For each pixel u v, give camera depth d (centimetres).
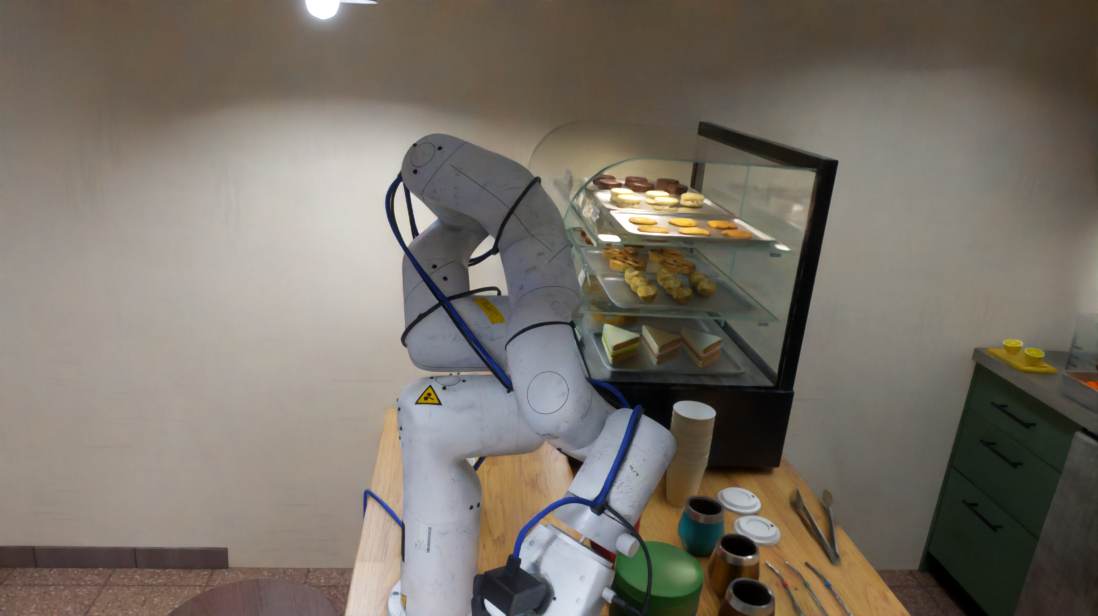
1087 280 253.9
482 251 230.7
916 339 254.8
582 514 73.0
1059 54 228.3
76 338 227.3
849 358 254.7
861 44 221.7
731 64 220.0
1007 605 240.5
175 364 232.8
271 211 220.8
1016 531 238.2
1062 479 217.0
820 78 223.8
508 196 84.8
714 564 124.4
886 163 234.1
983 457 254.3
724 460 163.0
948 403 264.2
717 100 222.9
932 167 235.9
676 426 145.6
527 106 218.3
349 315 233.1
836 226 239.1
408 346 91.2
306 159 217.1
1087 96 233.4
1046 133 236.0
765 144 171.1
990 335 257.1
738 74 221.1
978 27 223.4
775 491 158.8
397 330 236.2
